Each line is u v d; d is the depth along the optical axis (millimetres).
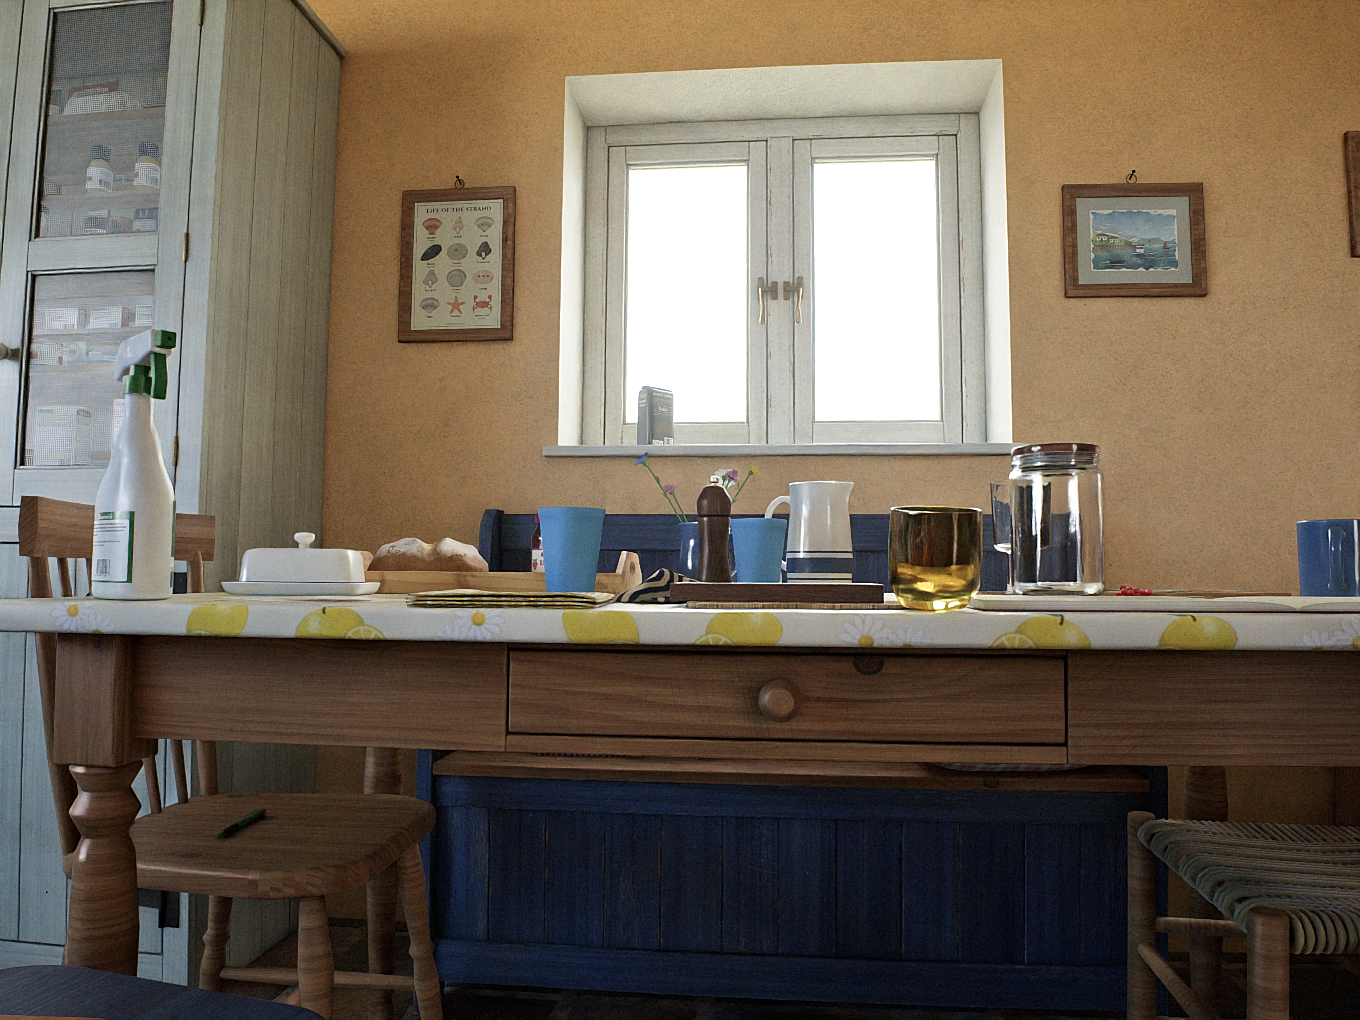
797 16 2141
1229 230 2014
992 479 2032
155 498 911
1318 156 2005
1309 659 796
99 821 880
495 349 2162
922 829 1612
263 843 1156
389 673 876
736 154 2391
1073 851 1584
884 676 830
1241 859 1113
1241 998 1706
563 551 1003
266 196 1920
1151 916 1285
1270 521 1968
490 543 2035
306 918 1067
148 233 1750
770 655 842
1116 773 1605
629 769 1640
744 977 1613
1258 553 1966
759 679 841
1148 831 1261
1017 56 2085
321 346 2164
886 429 2309
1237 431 1987
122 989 738
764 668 841
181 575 1693
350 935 2017
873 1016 1665
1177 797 1952
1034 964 1571
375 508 2166
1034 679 817
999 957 1585
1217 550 1975
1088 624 742
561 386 2164
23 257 1771
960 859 1602
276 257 1963
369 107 2232
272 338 1951
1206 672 804
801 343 2344
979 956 1589
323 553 1153
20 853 1697
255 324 1886
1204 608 781
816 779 1606
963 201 2326
